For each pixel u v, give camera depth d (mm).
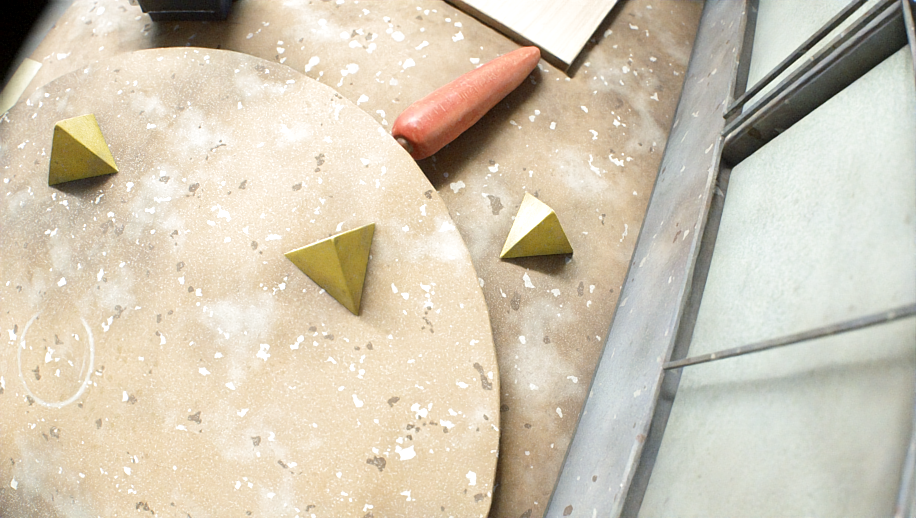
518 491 354
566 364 380
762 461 192
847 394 163
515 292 379
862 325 147
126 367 255
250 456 268
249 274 286
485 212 384
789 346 206
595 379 380
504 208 389
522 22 414
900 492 112
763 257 251
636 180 427
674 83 462
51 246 250
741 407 221
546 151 408
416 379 302
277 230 295
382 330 302
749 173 299
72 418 239
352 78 375
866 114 201
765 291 239
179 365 265
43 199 251
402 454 292
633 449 262
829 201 212
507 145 400
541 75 421
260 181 297
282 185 300
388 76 383
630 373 326
